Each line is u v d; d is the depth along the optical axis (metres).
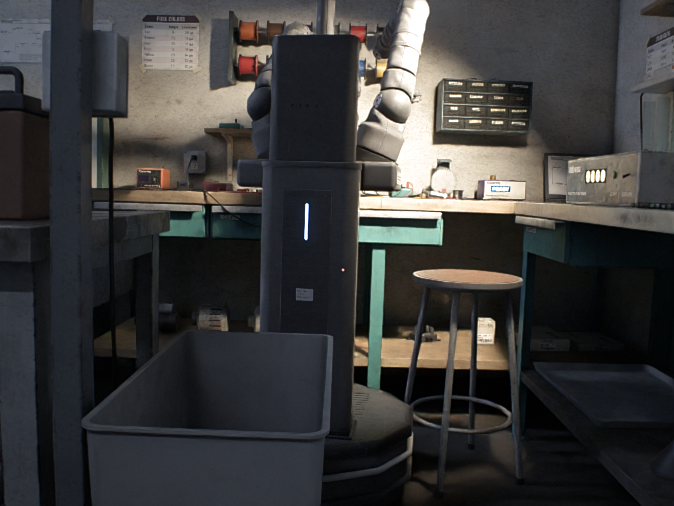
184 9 3.009
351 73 1.615
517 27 3.017
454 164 3.078
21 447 0.818
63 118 0.762
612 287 3.027
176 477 0.712
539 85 3.042
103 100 0.799
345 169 1.618
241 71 2.919
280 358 1.202
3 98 0.850
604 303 3.113
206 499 0.715
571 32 3.019
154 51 3.025
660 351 2.368
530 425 2.513
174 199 2.364
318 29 1.769
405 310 3.144
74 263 0.778
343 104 1.619
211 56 3.030
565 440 2.361
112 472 0.711
